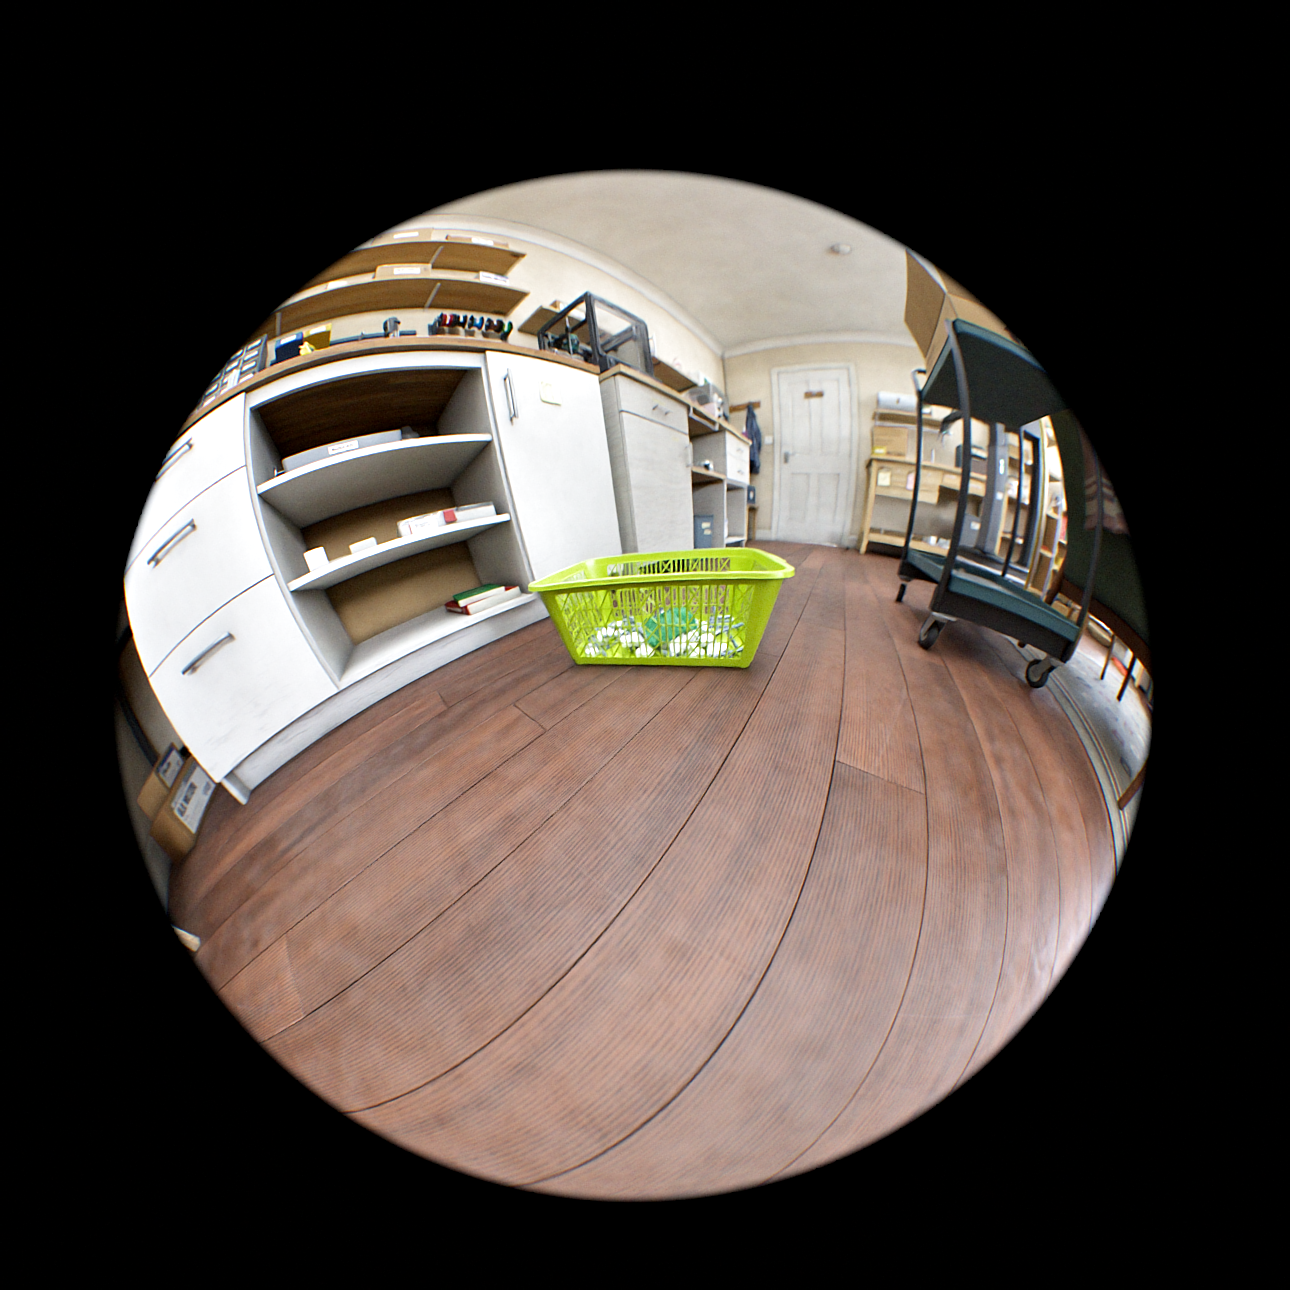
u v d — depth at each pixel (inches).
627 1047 3.66
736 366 67.79
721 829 9.19
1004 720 9.05
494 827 10.16
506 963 5.71
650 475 35.86
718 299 33.82
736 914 6.60
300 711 13.90
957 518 10.40
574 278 20.69
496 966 5.59
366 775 12.99
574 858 8.88
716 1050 3.31
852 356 39.59
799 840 8.20
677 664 19.71
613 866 8.52
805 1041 2.85
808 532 94.88
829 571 45.37
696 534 56.39
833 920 5.62
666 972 5.47
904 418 42.65
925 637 17.17
